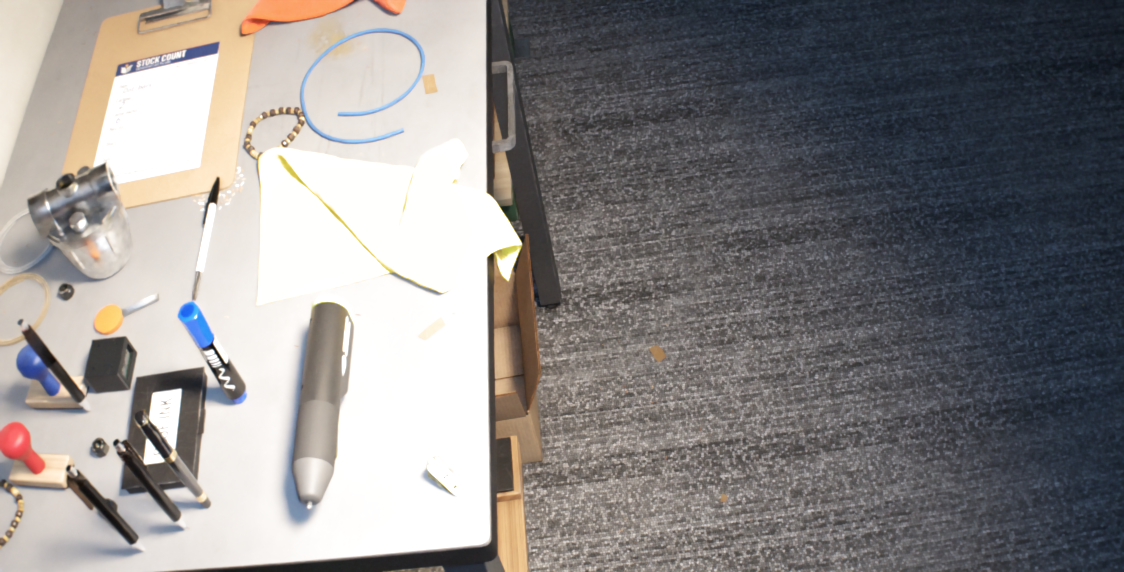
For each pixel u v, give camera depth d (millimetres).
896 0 2503
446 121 1178
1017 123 2256
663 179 2287
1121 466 1804
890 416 1923
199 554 928
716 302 2103
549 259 2025
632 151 2340
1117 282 2009
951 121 2280
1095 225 2088
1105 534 1741
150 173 1190
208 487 965
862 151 2264
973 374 1946
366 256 1085
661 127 2368
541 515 1905
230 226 1135
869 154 2257
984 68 2353
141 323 1079
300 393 1009
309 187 1138
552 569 1847
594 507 1901
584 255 2204
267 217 1129
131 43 1328
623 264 2180
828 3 2522
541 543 1876
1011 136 2238
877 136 2281
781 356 2020
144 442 983
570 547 1865
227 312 1072
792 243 2157
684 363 2038
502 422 1848
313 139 1189
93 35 1354
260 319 1062
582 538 1872
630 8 2590
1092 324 1967
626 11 2586
